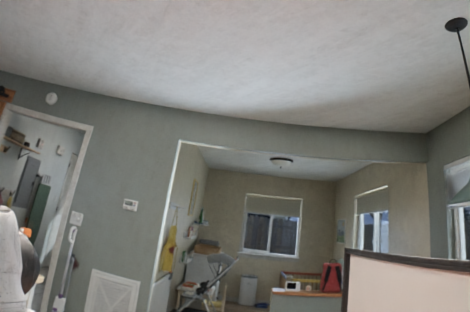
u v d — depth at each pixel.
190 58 2.203
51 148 4.413
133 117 3.066
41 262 3.856
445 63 1.904
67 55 2.490
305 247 5.284
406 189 3.214
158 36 2.013
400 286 0.675
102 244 2.336
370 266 0.881
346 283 1.006
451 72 1.991
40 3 1.886
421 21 1.589
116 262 2.259
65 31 2.145
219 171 6.096
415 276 0.628
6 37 2.419
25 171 3.726
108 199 2.580
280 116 2.967
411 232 2.857
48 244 4.118
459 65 1.909
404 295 0.642
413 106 2.507
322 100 2.547
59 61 2.632
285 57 2.035
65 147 4.824
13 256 0.288
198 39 1.980
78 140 5.262
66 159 4.847
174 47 2.104
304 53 1.970
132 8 1.794
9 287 0.259
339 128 3.104
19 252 0.304
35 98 3.077
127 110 3.103
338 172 5.165
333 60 2.003
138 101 3.162
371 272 0.861
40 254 3.864
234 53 2.068
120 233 2.414
